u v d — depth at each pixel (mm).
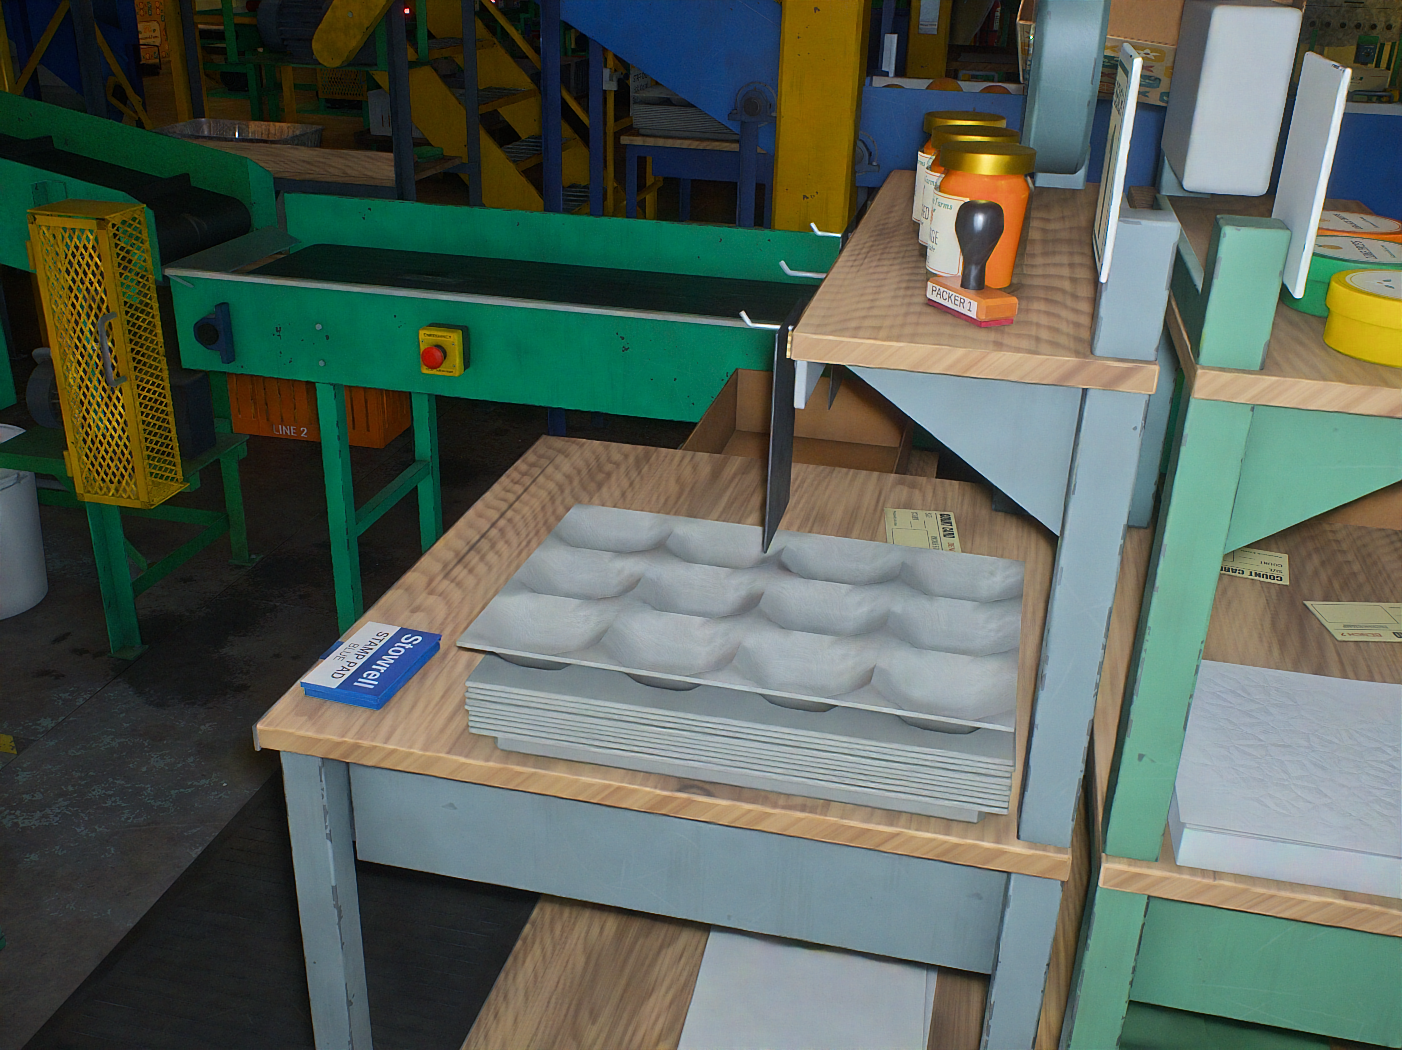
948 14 6401
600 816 1071
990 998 1014
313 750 1047
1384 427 792
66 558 3228
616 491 1503
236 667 2787
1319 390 766
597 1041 1614
